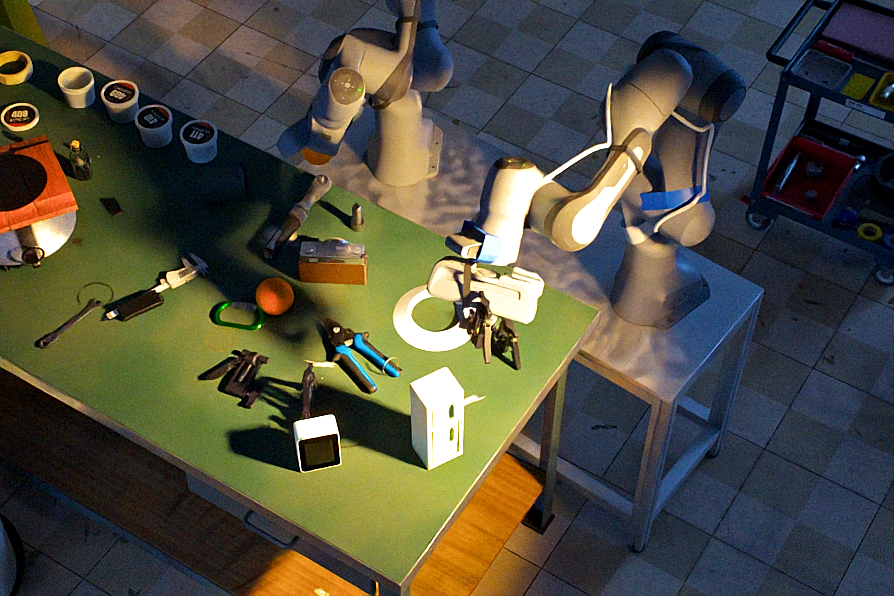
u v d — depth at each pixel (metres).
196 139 3.313
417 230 3.226
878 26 3.939
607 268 3.359
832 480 3.768
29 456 3.580
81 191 3.299
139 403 2.936
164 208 3.267
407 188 3.517
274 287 3.023
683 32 4.847
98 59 4.765
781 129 4.562
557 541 3.654
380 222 3.241
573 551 3.637
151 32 4.848
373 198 3.497
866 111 3.756
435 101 4.647
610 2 4.943
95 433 3.621
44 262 3.168
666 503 3.602
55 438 3.613
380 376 2.977
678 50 2.749
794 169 4.221
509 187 2.569
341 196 3.291
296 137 3.081
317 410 2.924
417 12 3.031
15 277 3.142
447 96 4.661
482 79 4.710
